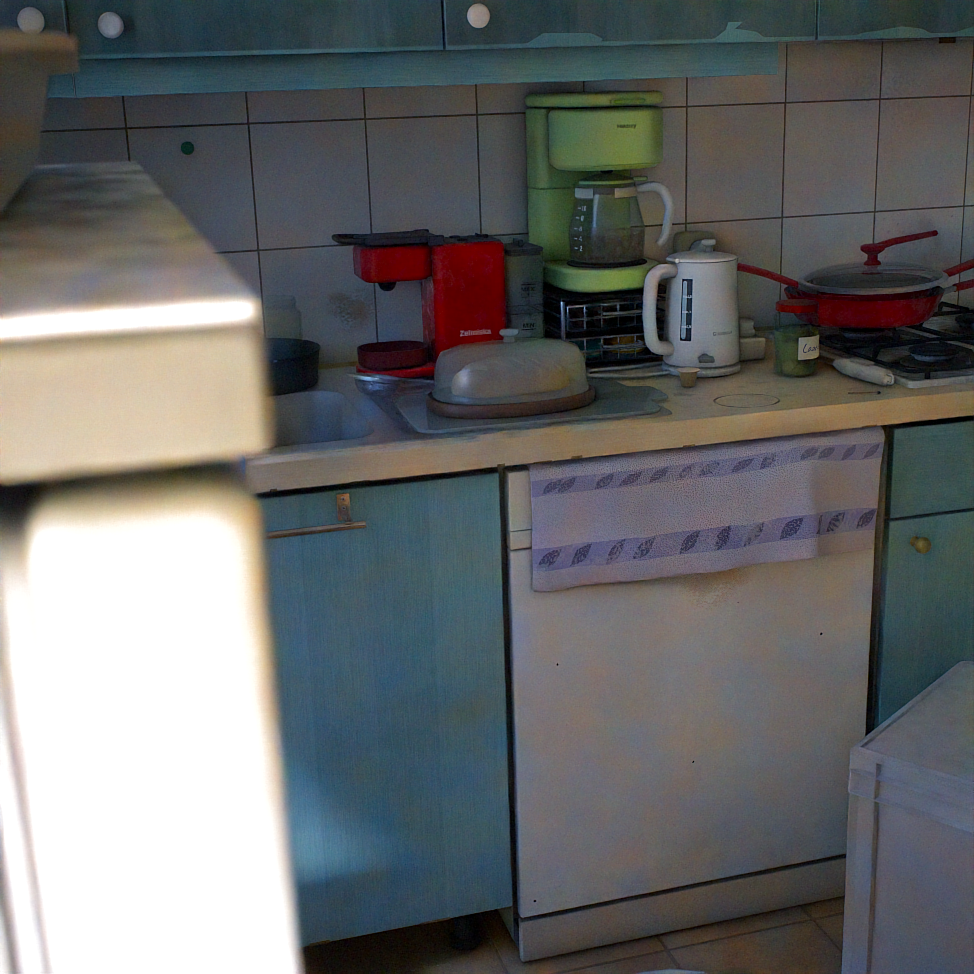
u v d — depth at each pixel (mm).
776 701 2150
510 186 2426
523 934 2136
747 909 2246
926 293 2381
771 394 2100
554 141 2256
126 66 1918
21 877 271
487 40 2008
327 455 1833
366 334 2423
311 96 2291
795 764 2192
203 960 278
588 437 1925
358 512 1879
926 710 2029
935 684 2114
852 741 2211
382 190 2365
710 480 1998
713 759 2145
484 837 2070
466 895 2088
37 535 251
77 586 252
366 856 2022
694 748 2130
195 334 244
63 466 244
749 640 2106
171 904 273
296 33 1931
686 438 1968
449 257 2223
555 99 2231
